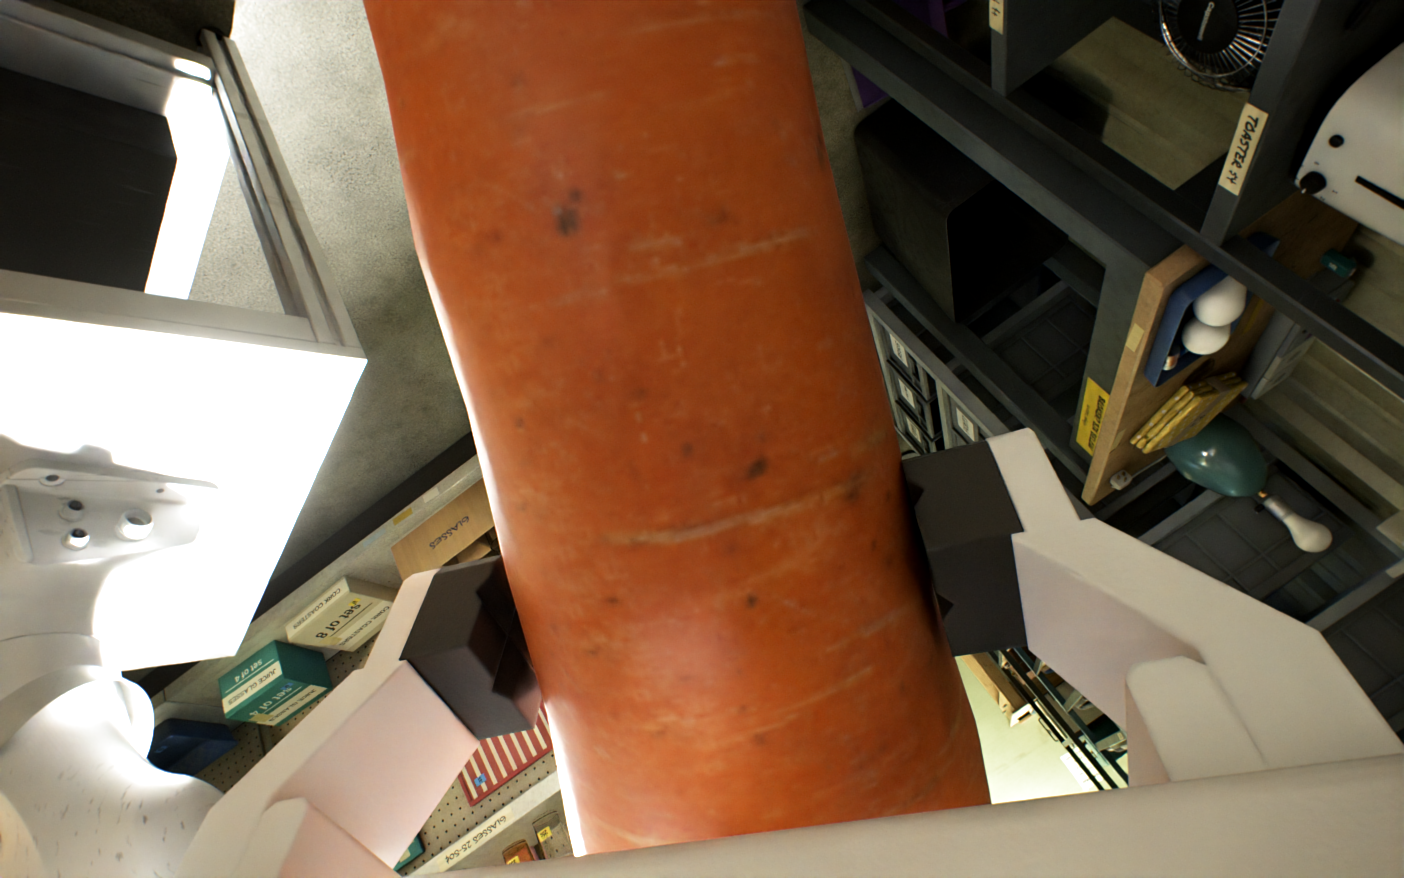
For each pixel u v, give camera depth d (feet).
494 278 0.236
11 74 2.793
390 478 6.127
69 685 1.786
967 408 6.718
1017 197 6.457
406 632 0.315
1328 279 4.288
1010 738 21.152
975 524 0.255
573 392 0.236
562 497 0.248
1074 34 3.676
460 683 0.312
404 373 5.418
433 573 0.342
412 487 6.164
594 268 0.226
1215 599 0.202
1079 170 3.740
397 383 5.452
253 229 4.170
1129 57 4.991
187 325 2.032
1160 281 3.330
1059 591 0.238
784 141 0.241
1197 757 0.174
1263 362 4.809
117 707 1.906
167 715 6.215
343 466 5.779
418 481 6.166
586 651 0.263
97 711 1.834
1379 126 2.478
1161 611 0.205
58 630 1.901
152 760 6.552
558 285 0.229
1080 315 6.871
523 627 0.299
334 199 4.270
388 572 6.287
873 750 0.265
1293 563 5.591
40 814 1.576
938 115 4.208
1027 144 3.896
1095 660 0.241
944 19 5.264
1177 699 0.185
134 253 3.163
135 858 1.510
